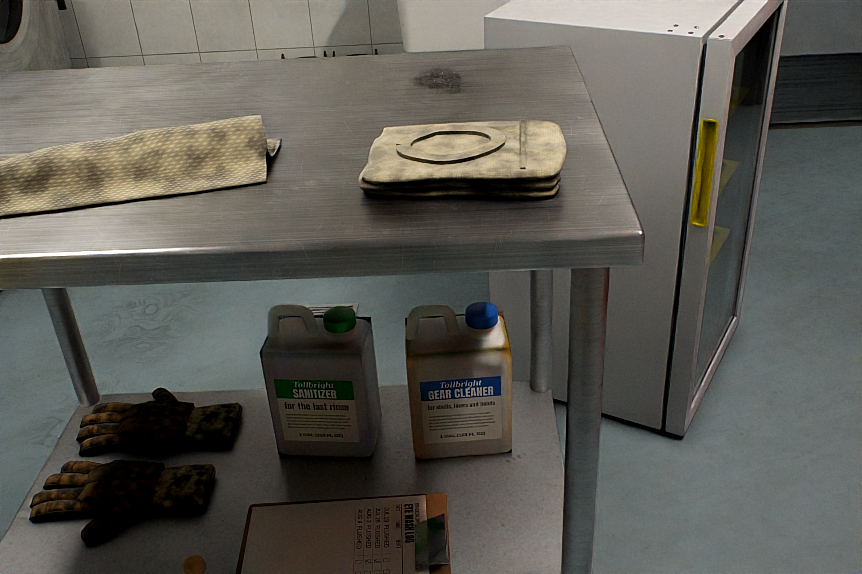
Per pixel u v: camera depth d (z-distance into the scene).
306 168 1.019
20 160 0.975
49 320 2.427
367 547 1.345
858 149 3.112
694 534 1.663
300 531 1.380
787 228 2.652
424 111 1.157
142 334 2.343
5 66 2.494
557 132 0.983
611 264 0.866
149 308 2.453
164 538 1.389
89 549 1.378
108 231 0.908
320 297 2.455
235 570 1.327
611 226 0.860
